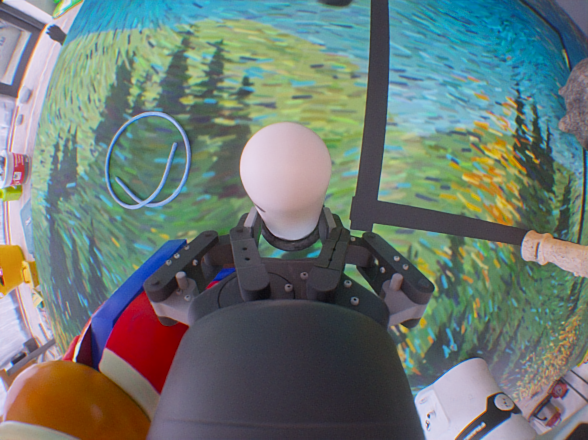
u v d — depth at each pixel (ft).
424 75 0.749
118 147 0.814
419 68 0.746
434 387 0.915
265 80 0.773
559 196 0.787
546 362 0.961
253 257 0.340
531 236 0.784
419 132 0.785
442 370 0.932
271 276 0.331
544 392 4.375
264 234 0.686
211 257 0.433
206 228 0.853
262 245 0.856
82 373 0.189
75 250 0.888
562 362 0.979
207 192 0.834
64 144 0.812
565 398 3.526
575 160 0.744
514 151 0.773
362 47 0.743
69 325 0.968
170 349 0.327
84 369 0.203
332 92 0.775
